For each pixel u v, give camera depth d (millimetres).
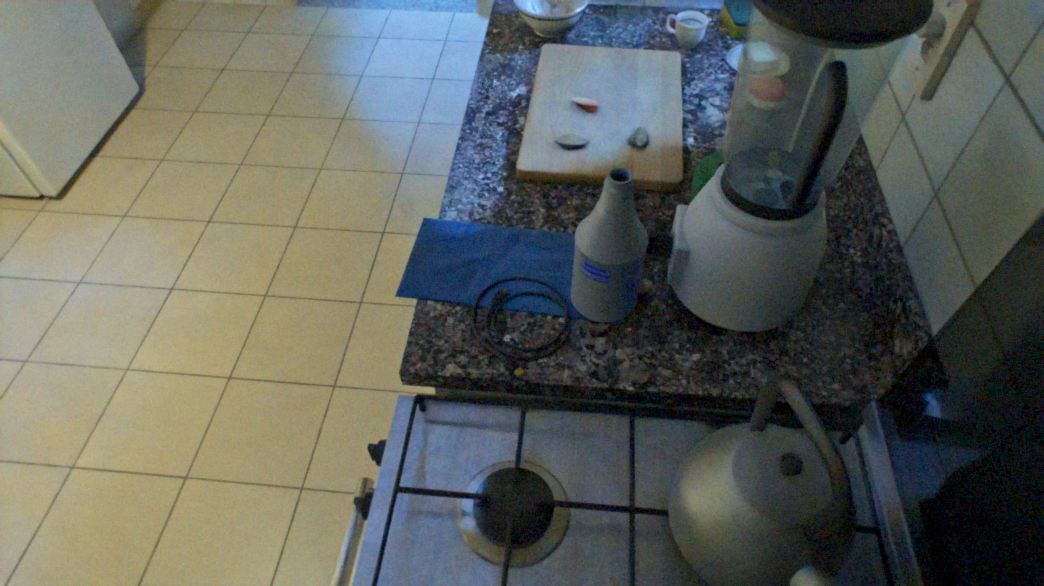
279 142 2541
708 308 827
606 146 1049
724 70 1218
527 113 1141
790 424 770
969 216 717
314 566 1554
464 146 1087
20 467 1715
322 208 2311
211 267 2144
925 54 822
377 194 2353
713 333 849
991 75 697
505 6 1370
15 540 1598
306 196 2350
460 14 3127
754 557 601
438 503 749
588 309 837
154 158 2488
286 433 1771
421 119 2622
